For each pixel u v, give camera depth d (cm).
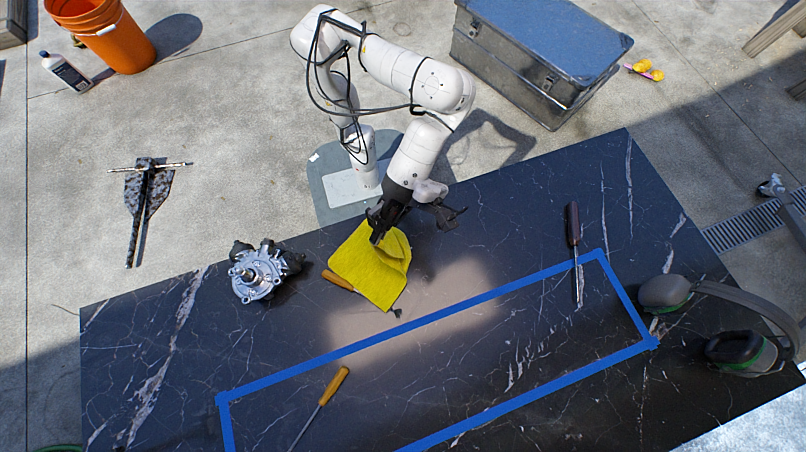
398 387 70.5
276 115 183.4
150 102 185.8
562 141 179.1
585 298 77.6
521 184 88.1
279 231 159.3
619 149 92.3
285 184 168.3
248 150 175.3
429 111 58.5
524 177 88.8
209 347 73.0
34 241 156.4
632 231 83.6
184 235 158.2
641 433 67.9
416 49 201.8
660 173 172.7
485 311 76.3
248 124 181.1
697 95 191.2
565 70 151.2
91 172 169.7
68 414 131.3
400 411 68.9
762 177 172.4
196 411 68.6
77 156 173.0
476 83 192.8
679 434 67.9
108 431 67.2
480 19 164.9
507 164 173.7
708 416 69.1
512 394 70.3
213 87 189.9
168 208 163.0
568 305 77.0
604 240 82.7
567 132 181.2
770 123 184.7
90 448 66.1
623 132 94.3
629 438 67.6
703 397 70.4
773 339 74.7
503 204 85.9
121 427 67.4
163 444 66.5
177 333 74.0
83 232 158.2
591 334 74.7
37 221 160.0
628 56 201.4
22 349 139.6
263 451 66.2
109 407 68.7
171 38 203.1
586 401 69.9
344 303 76.6
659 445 67.2
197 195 165.7
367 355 72.7
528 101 178.8
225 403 69.1
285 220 161.4
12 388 134.4
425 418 68.5
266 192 166.6
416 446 66.7
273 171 170.9
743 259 156.5
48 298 147.1
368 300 76.9
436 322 75.3
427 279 78.8
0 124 179.6
